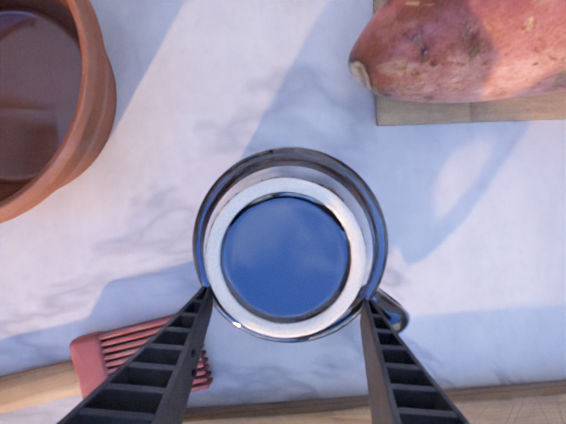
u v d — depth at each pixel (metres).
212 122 0.221
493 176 0.218
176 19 0.221
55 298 0.225
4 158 0.216
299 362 0.223
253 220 0.145
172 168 0.222
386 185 0.220
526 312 0.219
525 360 0.220
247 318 0.144
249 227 0.145
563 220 0.218
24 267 0.225
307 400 0.219
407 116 0.216
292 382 0.223
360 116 0.220
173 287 0.224
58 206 0.224
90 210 0.224
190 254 0.223
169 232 0.223
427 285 0.220
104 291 0.224
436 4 0.162
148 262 0.224
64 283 0.225
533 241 0.219
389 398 0.125
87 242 0.224
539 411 0.204
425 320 0.221
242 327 0.186
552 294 0.219
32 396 0.216
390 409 0.122
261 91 0.221
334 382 0.222
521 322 0.219
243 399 0.224
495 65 0.164
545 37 0.155
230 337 0.223
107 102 0.194
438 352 0.221
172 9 0.221
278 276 0.145
